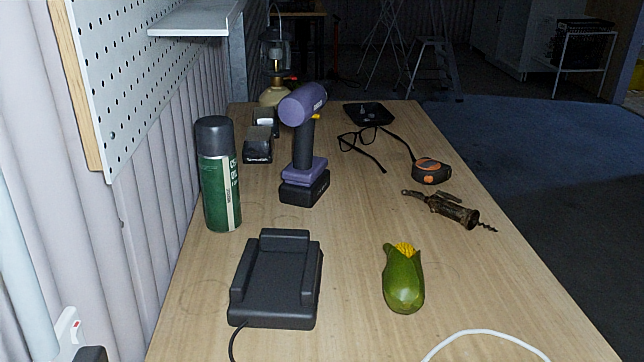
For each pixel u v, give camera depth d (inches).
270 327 25.41
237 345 24.62
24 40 14.56
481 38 234.63
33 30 14.86
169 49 27.57
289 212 36.31
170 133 31.84
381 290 28.46
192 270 30.03
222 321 26.12
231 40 59.01
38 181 15.93
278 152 46.23
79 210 17.65
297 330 25.56
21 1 14.31
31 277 12.64
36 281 12.84
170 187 30.82
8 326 14.33
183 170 36.13
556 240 96.35
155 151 28.85
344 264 30.66
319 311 26.85
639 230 99.91
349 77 203.97
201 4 31.18
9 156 13.41
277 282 27.21
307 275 26.15
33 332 13.17
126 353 23.70
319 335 25.26
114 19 18.97
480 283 29.11
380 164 42.27
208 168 31.43
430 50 251.52
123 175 23.01
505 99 177.84
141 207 24.80
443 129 150.42
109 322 20.23
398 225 34.80
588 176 121.81
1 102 14.24
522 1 205.24
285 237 29.16
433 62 228.29
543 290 28.61
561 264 89.41
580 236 97.71
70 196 17.12
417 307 25.58
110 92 18.29
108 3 18.40
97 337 19.69
